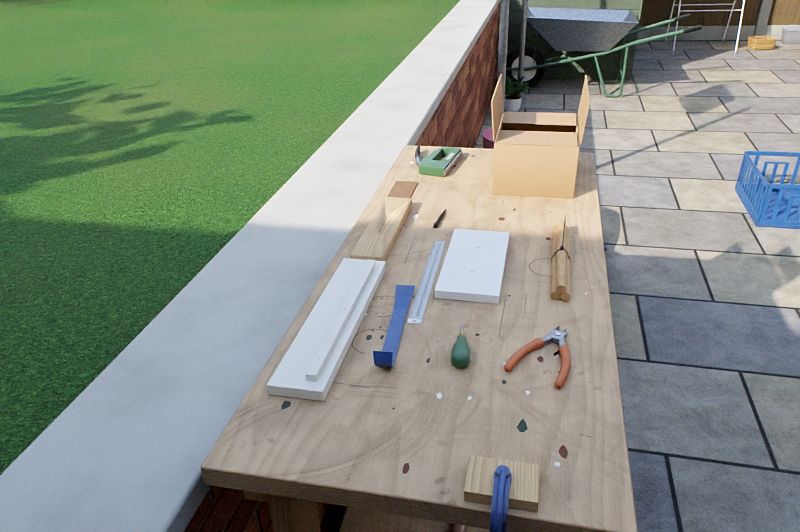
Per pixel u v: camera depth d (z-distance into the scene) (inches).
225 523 42.26
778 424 81.66
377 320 44.81
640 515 70.34
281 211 66.89
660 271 114.86
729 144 169.96
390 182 66.72
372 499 32.05
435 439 34.79
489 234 54.18
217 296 52.69
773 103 199.79
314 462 33.65
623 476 32.27
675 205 138.57
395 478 32.55
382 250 51.96
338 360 39.92
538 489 30.83
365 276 47.64
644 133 180.10
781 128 179.31
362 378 39.41
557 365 39.94
